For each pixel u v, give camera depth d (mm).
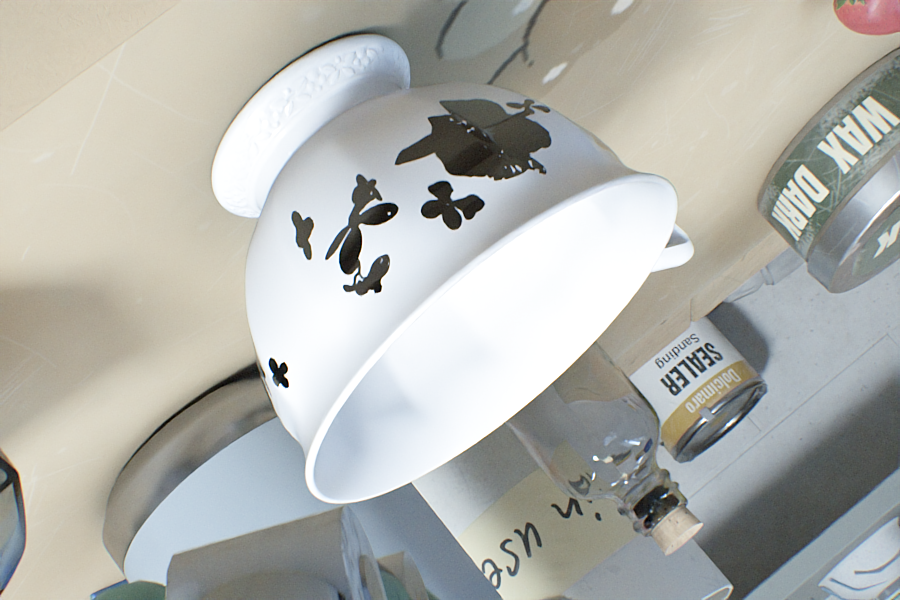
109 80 325
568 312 405
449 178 330
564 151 341
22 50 272
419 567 445
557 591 597
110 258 378
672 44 496
